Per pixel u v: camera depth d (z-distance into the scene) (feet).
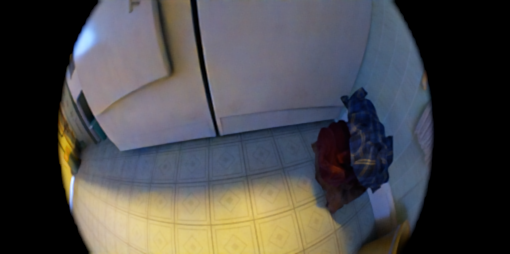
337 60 1.045
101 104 0.655
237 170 1.498
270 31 0.835
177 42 0.750
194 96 1.167
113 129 1.083
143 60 0.654
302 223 1.069
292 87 1.290
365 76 1.065
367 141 0.655
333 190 1.061
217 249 0.933
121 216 0.867
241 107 1.388
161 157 1.581
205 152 1.654
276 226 1.084
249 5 0.657
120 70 0.587
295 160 1.559
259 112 1.528
